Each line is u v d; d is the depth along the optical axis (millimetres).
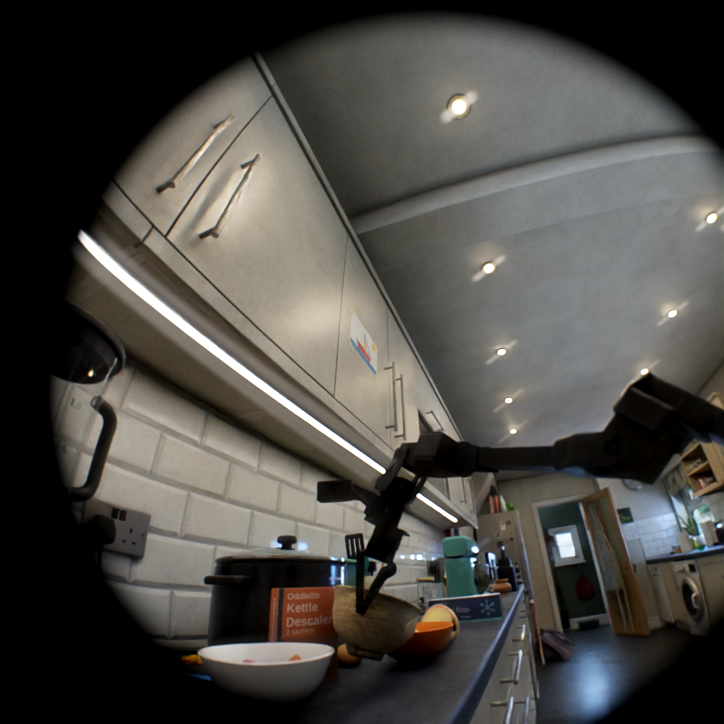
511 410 3292
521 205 1305
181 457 701
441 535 2866
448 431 2493
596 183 1231
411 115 1119
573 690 2315
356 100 1057
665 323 2288
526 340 2339
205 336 589
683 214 1521
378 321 1351
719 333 2442
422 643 476
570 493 5192
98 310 506
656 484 4641
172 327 570
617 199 1293
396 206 1387
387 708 299
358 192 1358
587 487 5162
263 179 702
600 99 1079
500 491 5515
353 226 1401
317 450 1125
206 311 498
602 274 1858
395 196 1390
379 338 1314
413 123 1144
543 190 1253
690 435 266
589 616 4964
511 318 2128
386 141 1192
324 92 1021
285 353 672
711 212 1500
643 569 4158
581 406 3358
